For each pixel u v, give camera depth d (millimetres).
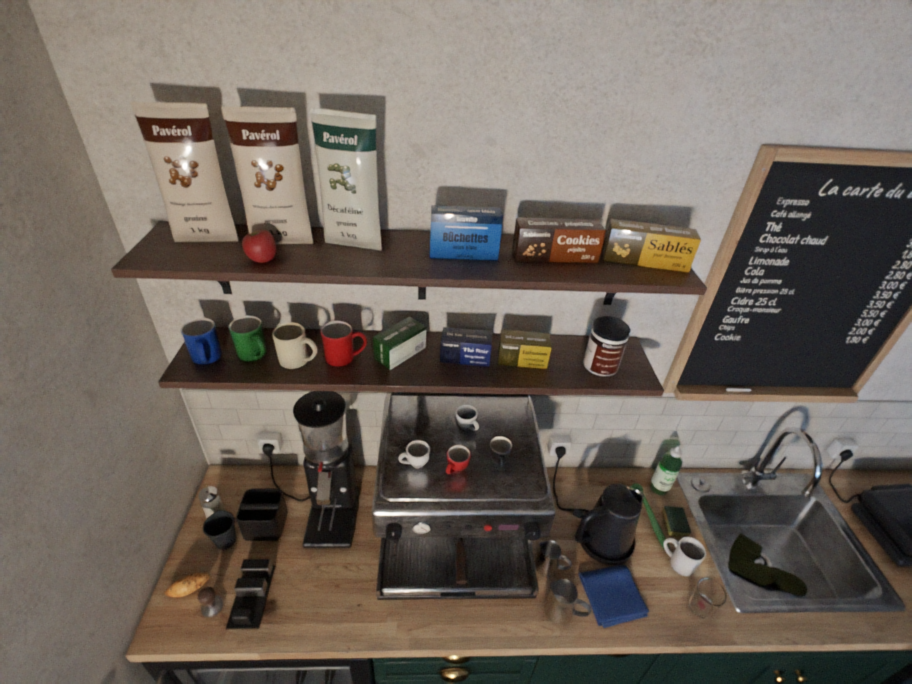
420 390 1315
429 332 1491
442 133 1155
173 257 1121
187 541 1584
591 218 1296
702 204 1283
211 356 1319
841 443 1834
